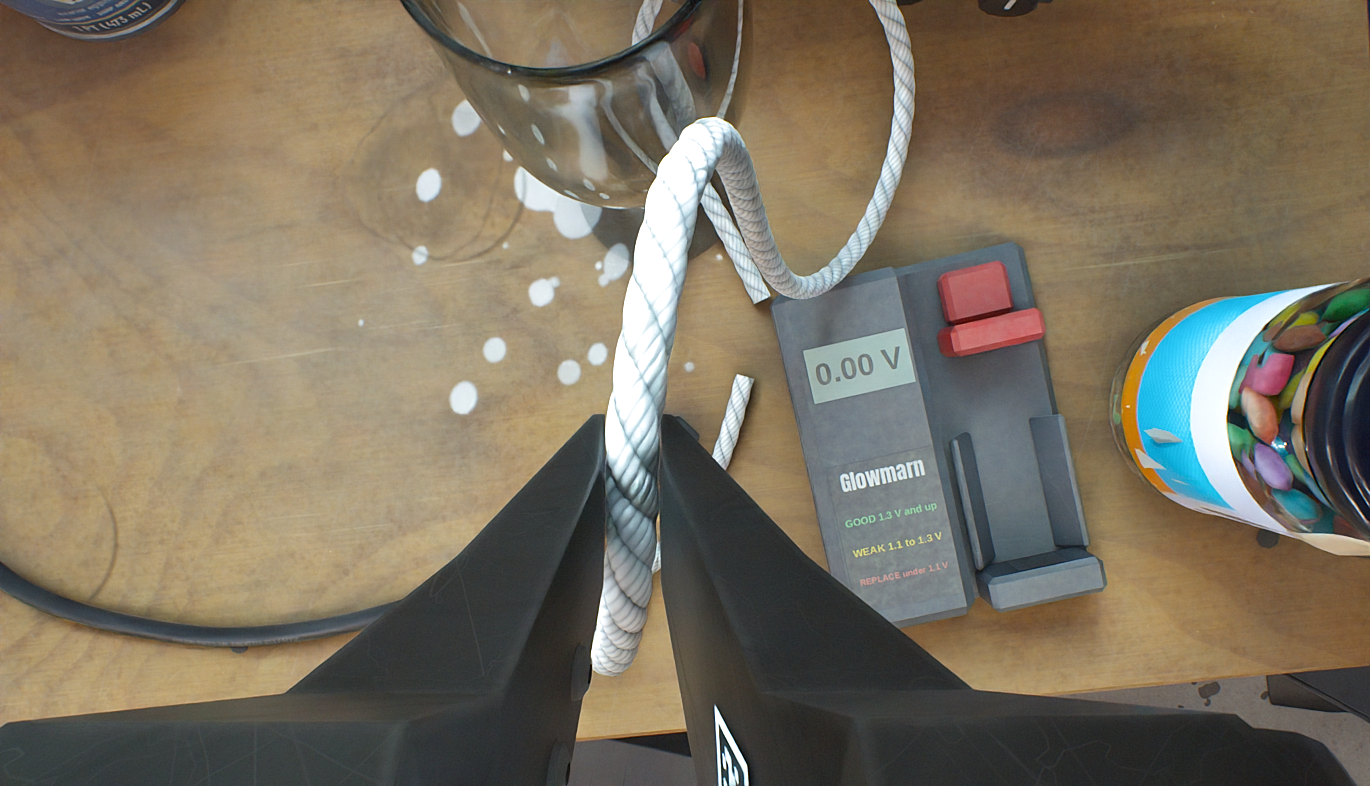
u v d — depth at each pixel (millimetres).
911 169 341
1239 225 333
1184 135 333
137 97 359
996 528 337
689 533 97
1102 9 333
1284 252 333
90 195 363
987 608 346
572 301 352
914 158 340
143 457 366
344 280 357
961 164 339
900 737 51
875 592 323
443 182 353
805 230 344
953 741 51
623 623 131
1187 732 52
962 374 335
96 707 373
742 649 78
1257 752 51
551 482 106
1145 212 335
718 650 88
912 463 320
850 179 342
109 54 359
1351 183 330
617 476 116
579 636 105
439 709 59
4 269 366
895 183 325
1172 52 332
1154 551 341
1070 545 330
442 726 58
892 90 340
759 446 349
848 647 78
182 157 359
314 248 357
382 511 361
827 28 340
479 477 357
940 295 330
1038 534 336
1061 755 50
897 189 341
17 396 369
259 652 367
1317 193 331
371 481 360
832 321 320
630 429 114
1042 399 333
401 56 351
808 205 344
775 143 343
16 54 362
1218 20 330
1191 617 341
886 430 320
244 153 357
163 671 370
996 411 335
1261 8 329
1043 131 337
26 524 371
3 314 367
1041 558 326
